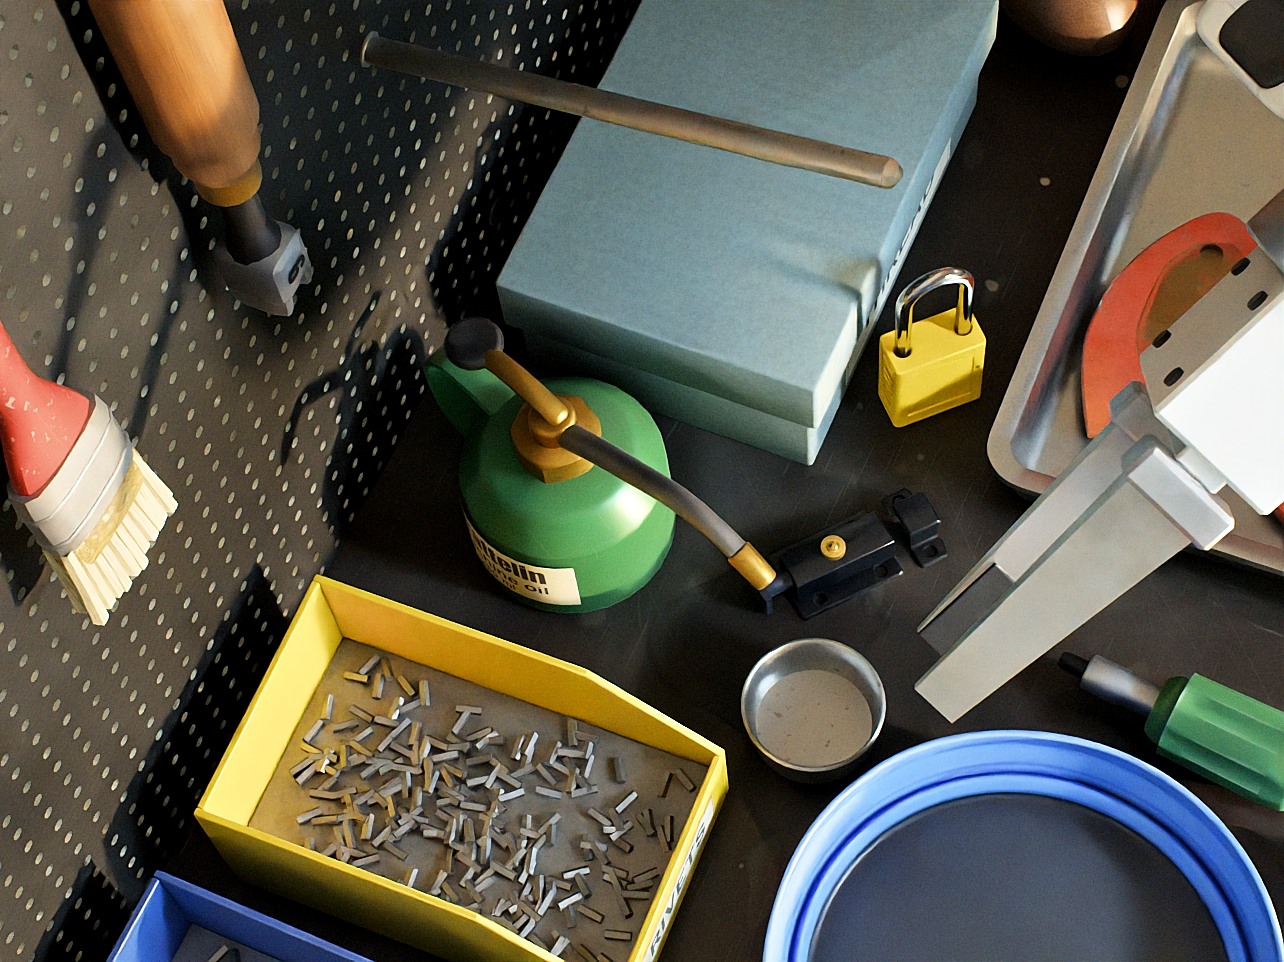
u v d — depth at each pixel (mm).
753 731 986
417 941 966
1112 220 1081
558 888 957
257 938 936
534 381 962
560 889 956
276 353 920
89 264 769
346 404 1001
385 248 981
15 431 726
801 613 1025
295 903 988
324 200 912
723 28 1063
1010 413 1021
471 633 951
